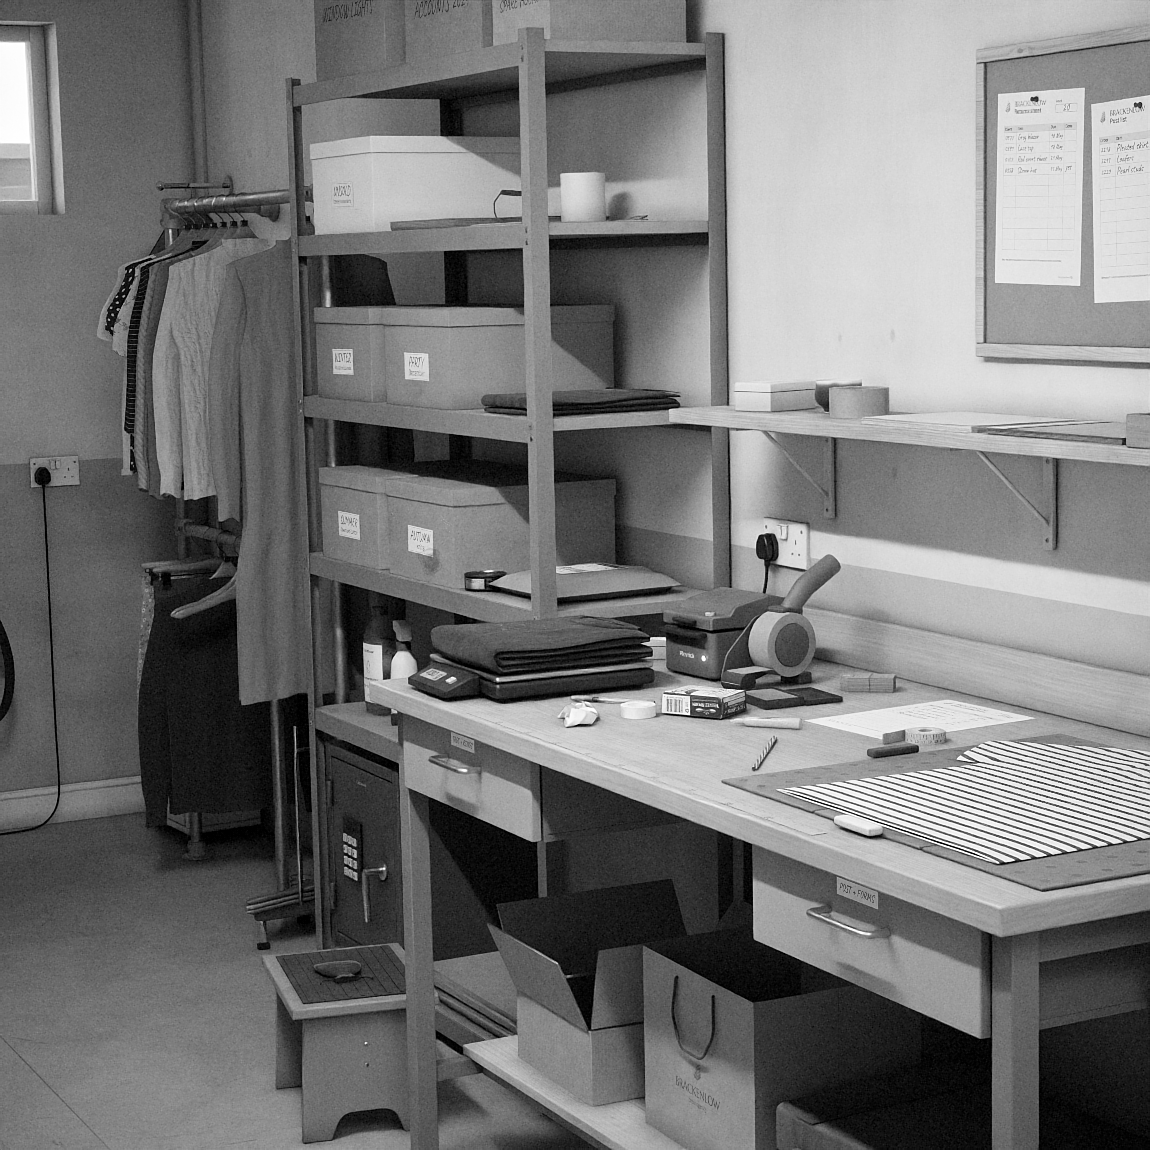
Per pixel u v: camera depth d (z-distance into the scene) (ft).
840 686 13.460
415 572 16.627
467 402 15.962
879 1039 12.329
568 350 16.270
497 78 16.507
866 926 9.891
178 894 21.015
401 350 16.547
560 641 13.499
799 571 14.773
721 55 15.046
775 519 14.915
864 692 13.391
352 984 15.222
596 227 14.775
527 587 15.446
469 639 13.567
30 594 23.566
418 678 13.732
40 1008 17.839
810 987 13.400
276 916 19.219
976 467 13.136
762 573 15.151
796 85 14.389
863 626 14.083
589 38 14.785
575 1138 14.942
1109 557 12.227
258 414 18.686
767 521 14.993
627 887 14.776
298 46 21.237
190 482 19.943
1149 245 11.729
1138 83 11.714
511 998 16.289
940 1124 11.480
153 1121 15.410
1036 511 12.522
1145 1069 12.293
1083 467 12.350
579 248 16.849
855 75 13.849
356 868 17.929
